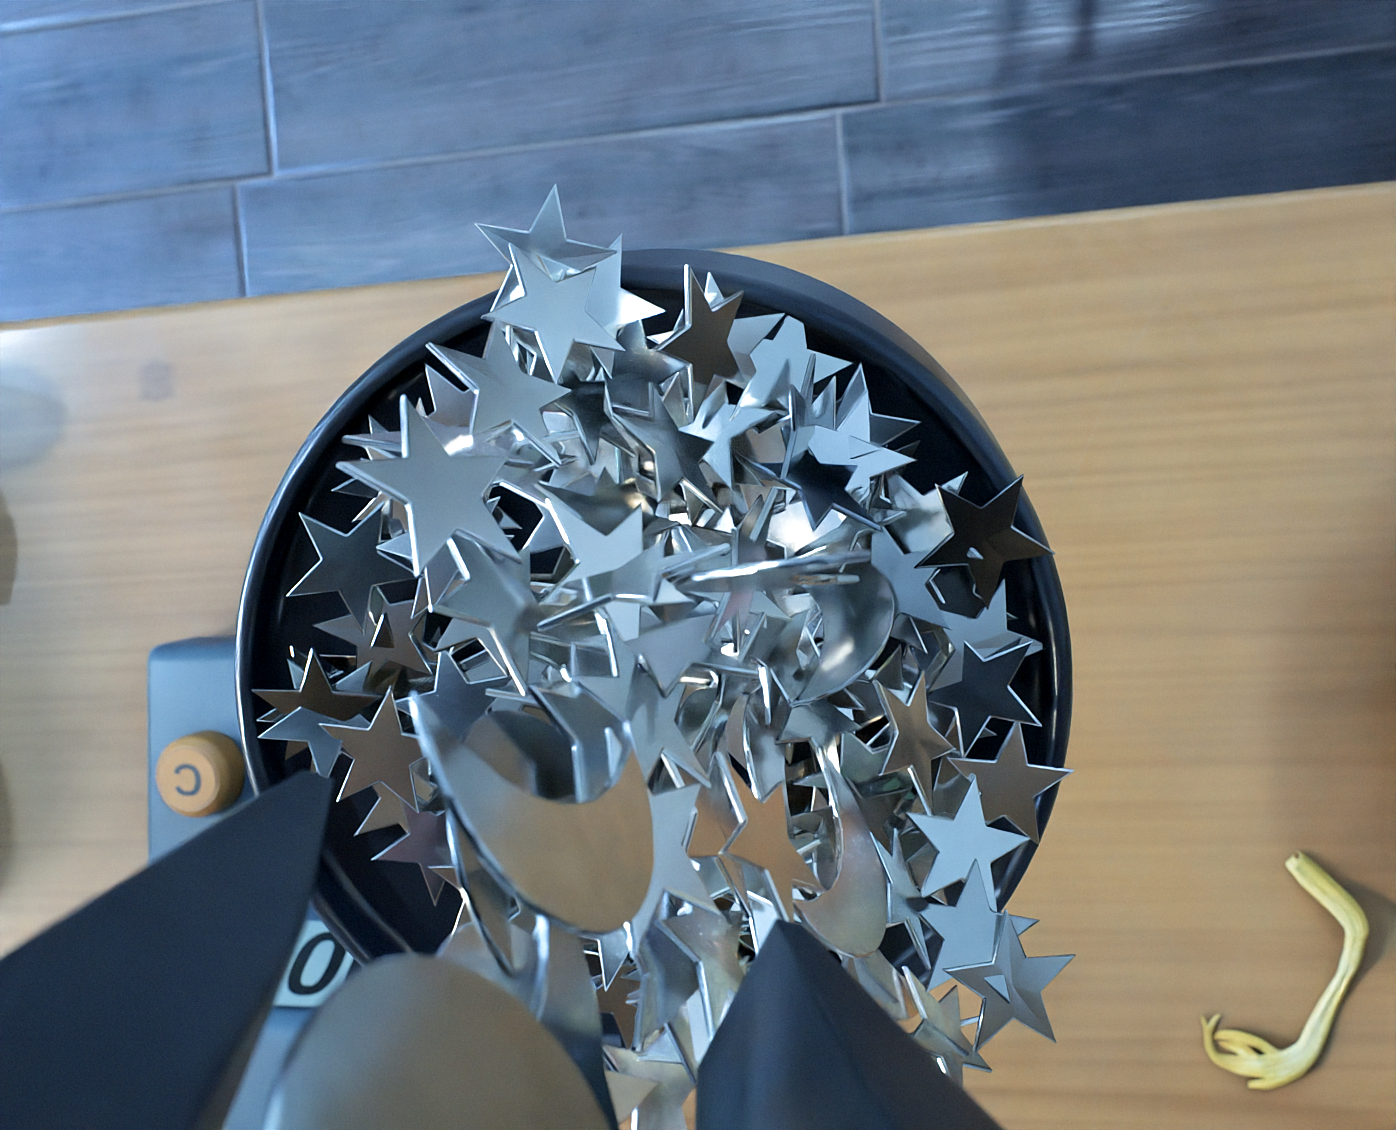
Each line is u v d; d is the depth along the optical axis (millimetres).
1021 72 1135
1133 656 275
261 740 134
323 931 275
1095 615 276
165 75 1282
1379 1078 270
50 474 319
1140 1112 280
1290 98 1097
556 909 61
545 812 64
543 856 62
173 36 1279
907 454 127
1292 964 272
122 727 319
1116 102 1122
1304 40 1092
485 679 131
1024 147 1138
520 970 79
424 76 1234
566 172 1214
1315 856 270
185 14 1275
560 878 62
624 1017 137
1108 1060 280
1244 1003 274
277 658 136
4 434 321
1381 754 267
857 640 116
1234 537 270
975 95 1146
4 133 1318
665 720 88
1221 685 272
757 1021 68
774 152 1178
